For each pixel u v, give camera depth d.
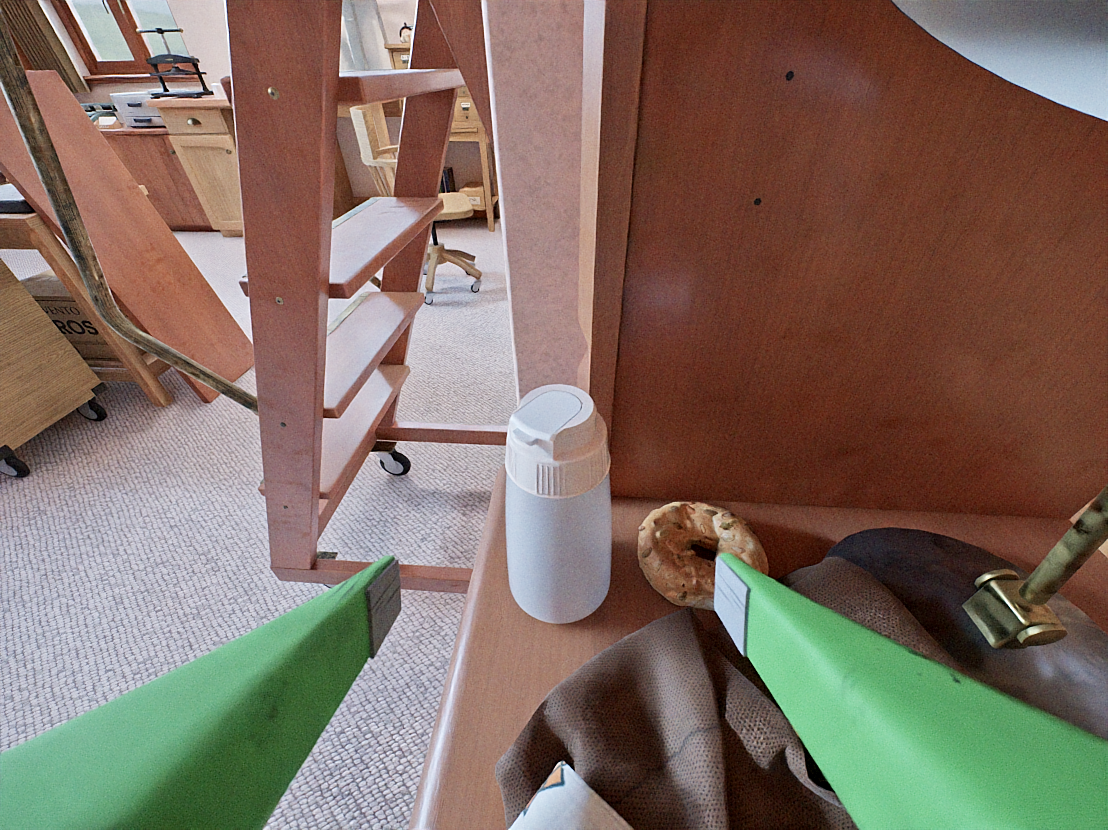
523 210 0.273
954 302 0.246
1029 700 0.229
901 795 0.061
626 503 0.367
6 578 1.185
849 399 0.293
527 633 0.285
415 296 1.051
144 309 1.577
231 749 0.064
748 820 0.198
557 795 0.189
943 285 0.241
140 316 1.562
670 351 0.281
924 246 0.229
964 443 0.308
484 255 3.109
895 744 0.063
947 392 0.283
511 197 0.269
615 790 0.207
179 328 1.692
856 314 0.255
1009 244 0.225
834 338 0.266
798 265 0.240
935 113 0.194
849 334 0.263
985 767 0.056
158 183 3.400
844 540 0.319
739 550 0.302
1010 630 0.232
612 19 0.179
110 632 1.067
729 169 0.214
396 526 1.298
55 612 1.108
